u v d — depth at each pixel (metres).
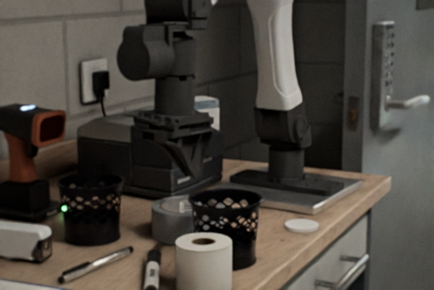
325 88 2.587
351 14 1.555
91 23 1.625
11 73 1.425
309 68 2.600
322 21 2.549
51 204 1.292
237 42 2.247
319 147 2.636
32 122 1.209
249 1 1.278
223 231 1.100
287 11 1.286
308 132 1.354
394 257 1.825
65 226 1.143
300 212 1.276
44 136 1.229
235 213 1.007
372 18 1.563
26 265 1.055
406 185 1.841
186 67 1.073
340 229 1.253
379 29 1.563
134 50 1.015
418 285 2.000
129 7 1.744
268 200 1.306
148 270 0.988
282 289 1.126
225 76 2.198
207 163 1.421
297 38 2.600
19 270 1.037
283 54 1.296
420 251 1.984
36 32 1.476
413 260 1.945
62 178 1.163
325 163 2.637
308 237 1.159
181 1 1.040
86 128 1.409
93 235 1.124
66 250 1.112
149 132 1.076
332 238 1.221
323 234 1.180
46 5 1.495
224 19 2.161
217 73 2.152
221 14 2.143
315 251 1.154
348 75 1.581
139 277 1.008
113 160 1.388
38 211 1.253
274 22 1.269
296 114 1.337
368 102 1.593
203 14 1.060
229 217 1.007
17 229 1.057
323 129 2.618
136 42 1.011
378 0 1.579
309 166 2.666
